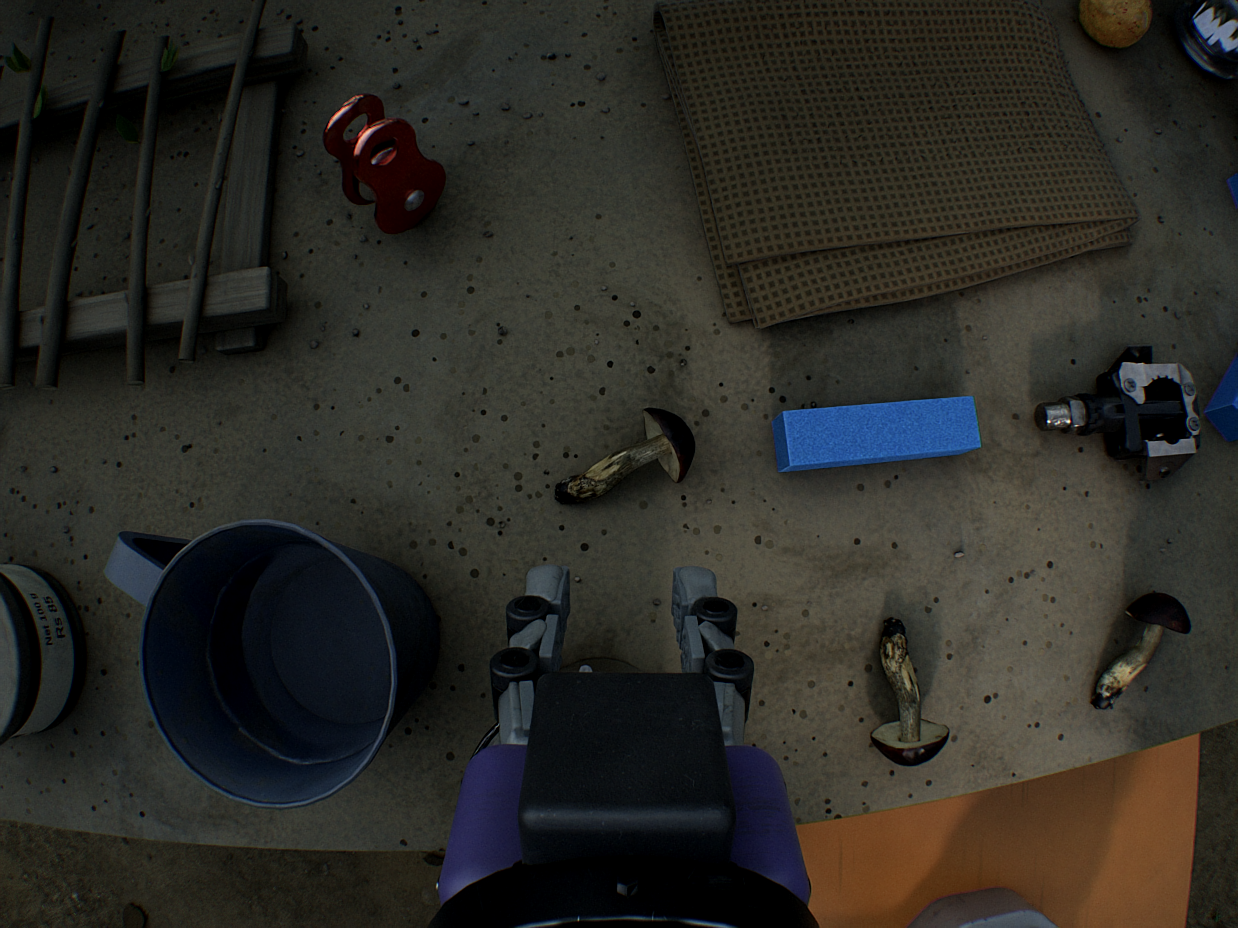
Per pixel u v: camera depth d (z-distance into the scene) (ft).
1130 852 1.465
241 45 1.086
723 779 0.334
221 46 1.112
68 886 3.347
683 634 0.659
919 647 1.082
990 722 1.065
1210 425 1.142
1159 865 1.457
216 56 1.109
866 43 1.162
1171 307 1.175
